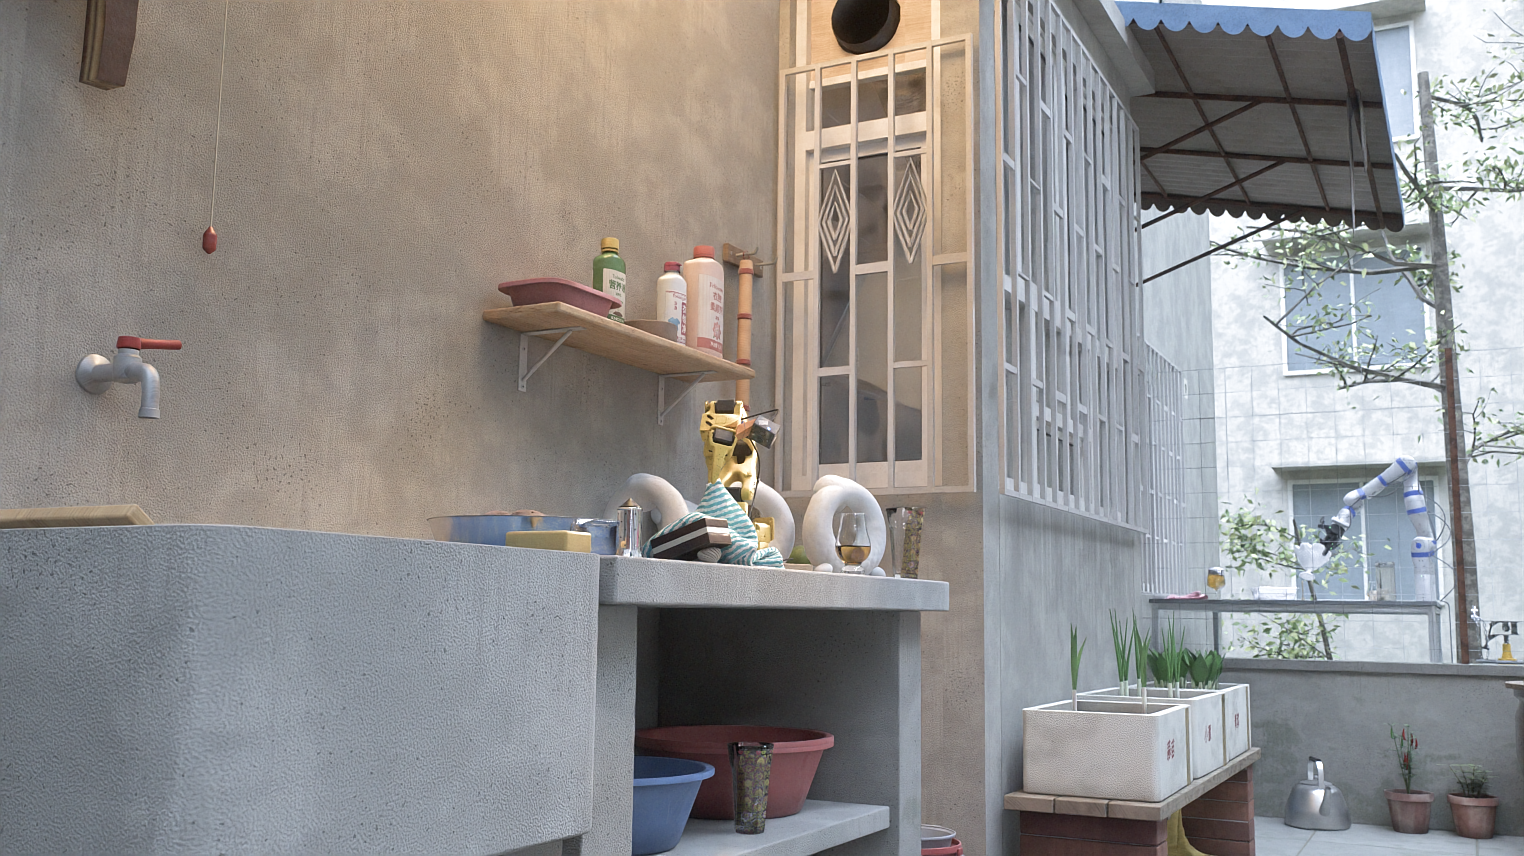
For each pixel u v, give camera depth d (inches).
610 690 67.15
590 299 94.91
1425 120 404.05
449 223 90.80
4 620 48.75
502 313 92.42
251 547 45.42
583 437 103.41
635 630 69.43
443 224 90.26
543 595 59.48
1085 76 164.20
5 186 62.97
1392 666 191.94
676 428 115.73
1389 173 215.27
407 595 51.87
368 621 49.97
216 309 73.36
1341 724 194.66
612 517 102.84
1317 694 196.66
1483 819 179.50
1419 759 189.40
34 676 47.55
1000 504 125.64
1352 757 193.45
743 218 128.66
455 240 91.26
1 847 47.24
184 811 43.58
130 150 69.06
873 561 102.55
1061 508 139.00
